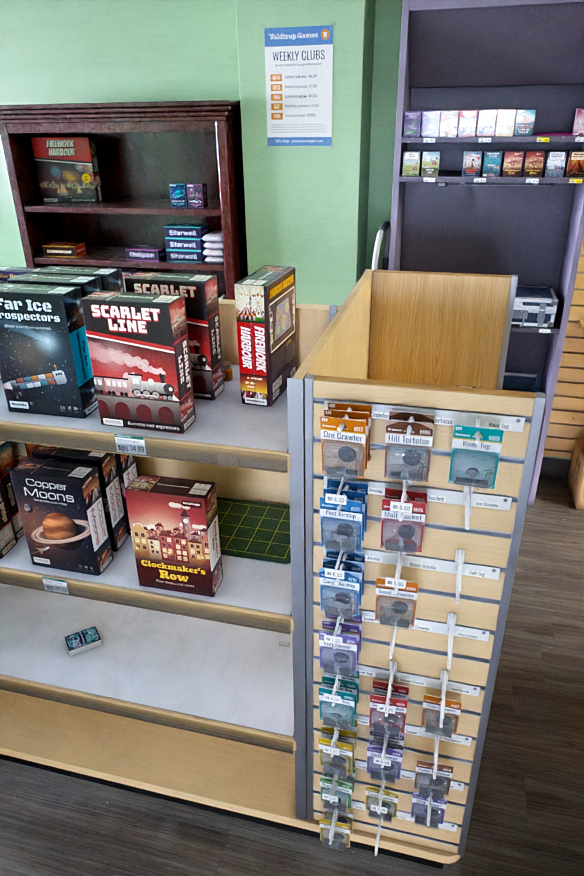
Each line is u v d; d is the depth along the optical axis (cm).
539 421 103.2
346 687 134.1
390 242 276.5
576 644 234.8
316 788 159.8
